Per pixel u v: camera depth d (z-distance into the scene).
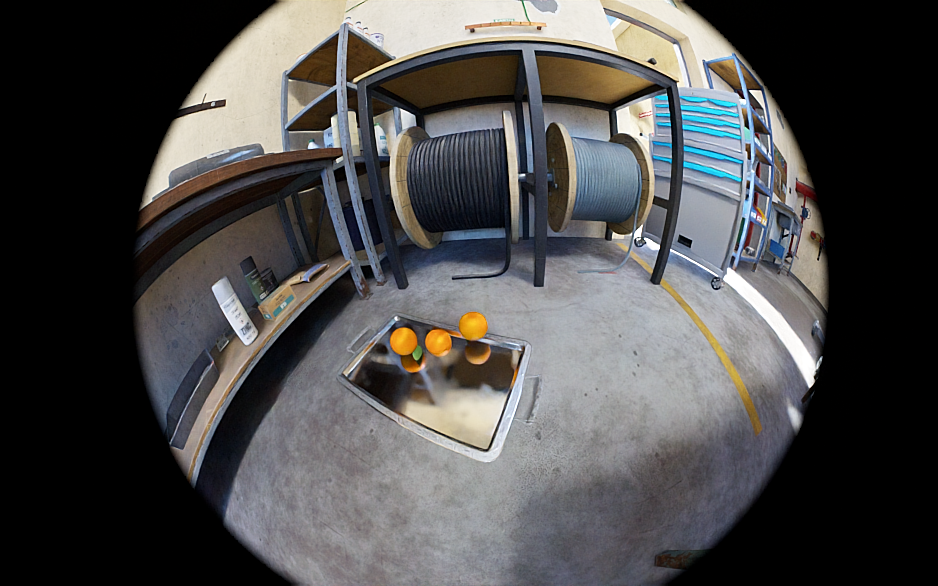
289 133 0.527
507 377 0.446
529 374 0.446
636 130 1.725
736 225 0.346
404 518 0.173
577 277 0.793
